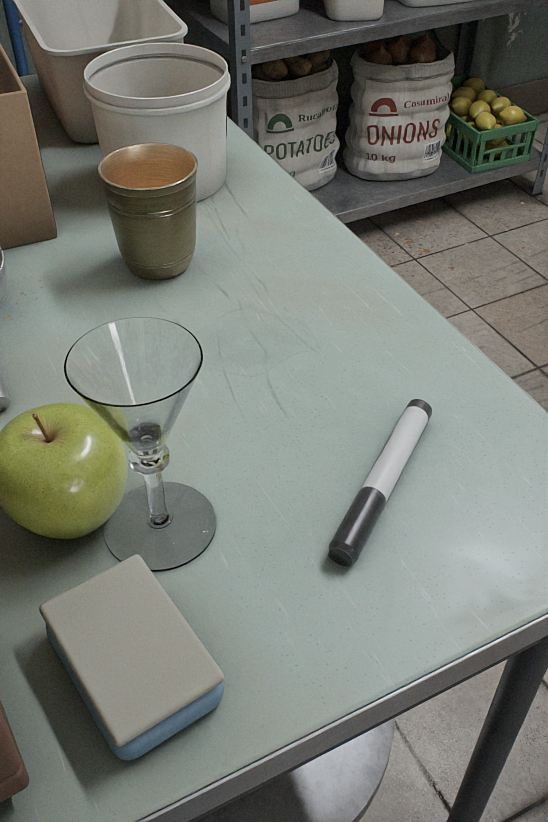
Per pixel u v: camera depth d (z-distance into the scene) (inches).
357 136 86.45
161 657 15.47
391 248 87.90
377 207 85.88
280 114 79.72
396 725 49.75
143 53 30.30
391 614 17.45
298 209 29.59
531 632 17.61
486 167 90.17
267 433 21.38
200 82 30.66
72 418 17.99
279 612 17.49
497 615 17.42
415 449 20.94
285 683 16.32
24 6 35.71
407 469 20.45
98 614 16.15
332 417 21.80
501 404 22.14
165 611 16.20
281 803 30.69
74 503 17.27
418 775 47.58
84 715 15.85
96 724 15.72
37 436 17.81
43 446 17.43
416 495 19.83
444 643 16.95
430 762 48.12
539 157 92.77
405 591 17.86
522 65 106.01
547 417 21.77
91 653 15.54
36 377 23.00
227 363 23.41
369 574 18.19
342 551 17.91
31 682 16.35
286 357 23.60
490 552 18.61
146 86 31.05
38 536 18.98
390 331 24.45
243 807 30.55
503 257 86.58
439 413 21.90
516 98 108.56
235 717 15.81
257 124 80.43
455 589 17.90
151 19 35.57
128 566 16.98
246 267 26.92
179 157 25.64
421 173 88.79
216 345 24.00
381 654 16.77
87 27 37.40
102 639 15.75
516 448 20.96
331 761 31.83
